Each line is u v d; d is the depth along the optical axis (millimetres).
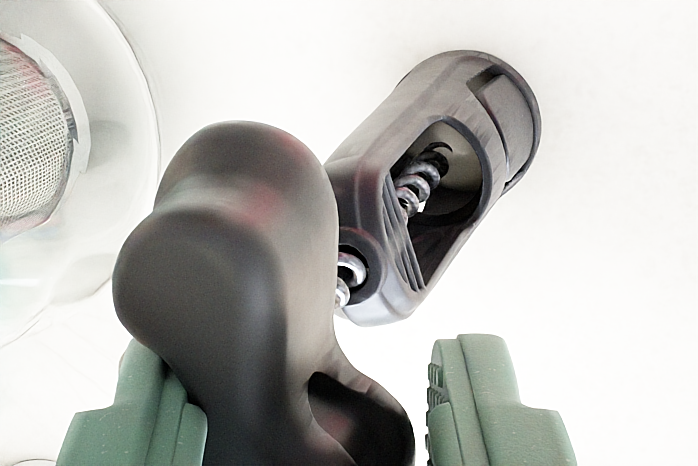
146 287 151
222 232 148
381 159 219
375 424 174
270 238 152
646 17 296
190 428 148
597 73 303
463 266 330
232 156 164
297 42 323
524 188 318
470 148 319
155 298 151
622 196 311
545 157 314
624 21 297
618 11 297
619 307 321
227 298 148
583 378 330
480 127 264
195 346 152
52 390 383
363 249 205
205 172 162
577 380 330
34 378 384
